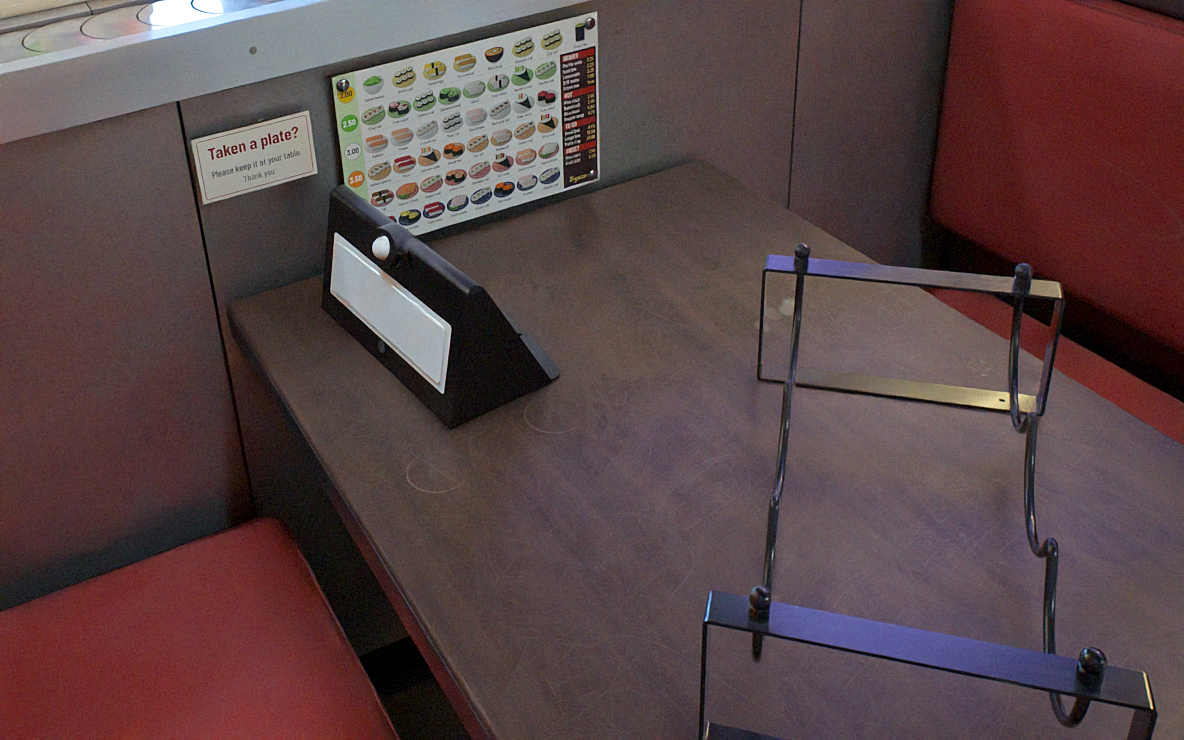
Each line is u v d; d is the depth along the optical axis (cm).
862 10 157.4
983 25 155.5
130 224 126.6
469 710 84.1
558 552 95.3
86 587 136.0
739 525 96.1
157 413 137.0
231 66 123.1
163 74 120.4
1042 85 149.4
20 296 124.7
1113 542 91.0
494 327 108.4
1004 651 68.8
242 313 131.0
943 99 166.3
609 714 81.7
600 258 134.3
